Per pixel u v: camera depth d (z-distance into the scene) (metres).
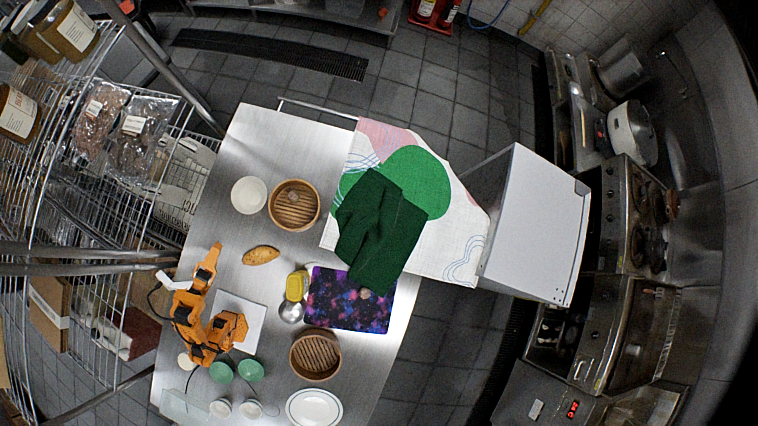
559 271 0.672
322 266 0.750
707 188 0.449
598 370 0.585
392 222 0.730
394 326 0.703
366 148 0.834
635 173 0.808
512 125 1.731
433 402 1.272
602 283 0.805
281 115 0.865
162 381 0.640
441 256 0.770
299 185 0.796
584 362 0.693
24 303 0.229
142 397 1.236
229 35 1.947
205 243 0.764
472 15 1.861
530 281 0.670
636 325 0.575
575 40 1.496
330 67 1.970
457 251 0.776
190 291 0.443
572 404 0.607
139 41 0.408
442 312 1.429
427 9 1.773
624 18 0.973
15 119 0.239
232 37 1.942
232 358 0.676
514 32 1.808
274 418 0.624
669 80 0.785
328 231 0.773
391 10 1.744
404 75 1.821
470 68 1.850
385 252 0.754
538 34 1.684
